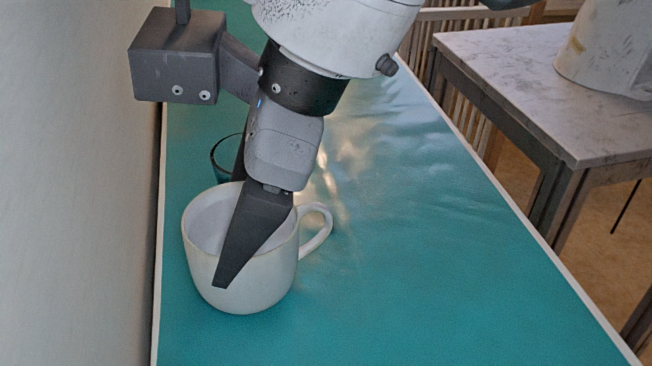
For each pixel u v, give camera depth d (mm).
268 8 269
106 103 400
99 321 311
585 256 1589
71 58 313
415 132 650
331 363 387
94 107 359
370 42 267
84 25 356
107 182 374
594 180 635
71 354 254
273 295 397
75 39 327
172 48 275
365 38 264
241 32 883
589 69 739
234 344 396
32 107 237
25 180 219
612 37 708
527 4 337
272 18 268
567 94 728
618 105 709
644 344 1014
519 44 866
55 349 232
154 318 414
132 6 606
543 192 668
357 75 280
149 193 579
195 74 281
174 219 505
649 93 721
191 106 678
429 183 569
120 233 400
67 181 278
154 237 580
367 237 494
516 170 1935
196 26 301
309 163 298
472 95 799
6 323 186
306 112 306
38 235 227
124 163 448
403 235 501
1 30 211
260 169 290
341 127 651
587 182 630
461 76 821
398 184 565
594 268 1550
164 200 528
